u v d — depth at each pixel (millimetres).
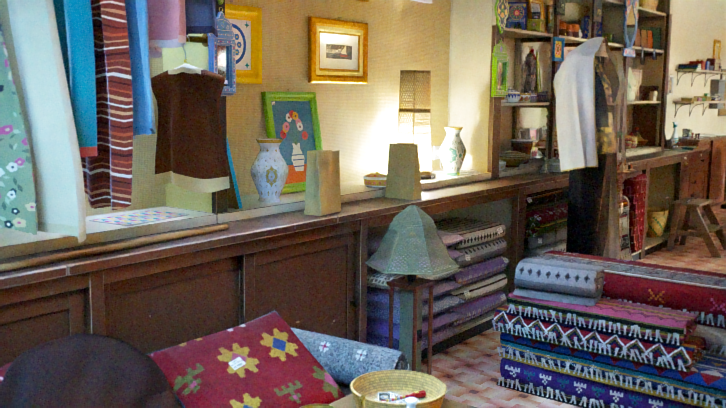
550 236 5188
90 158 2522
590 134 4482
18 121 2114
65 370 2049
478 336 4534
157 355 2410
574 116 4533
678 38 8570
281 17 3761
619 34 6524
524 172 5219
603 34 6415
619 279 3689
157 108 3244
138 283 2692
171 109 3058
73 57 2322
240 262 3061
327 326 3492
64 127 2229
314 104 3953
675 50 8527
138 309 2711
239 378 2416
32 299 2361
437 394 2123
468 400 3592
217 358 2440
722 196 9603
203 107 2975
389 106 4512
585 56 4491
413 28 4627
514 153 5169
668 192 7461
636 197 6340
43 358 2045
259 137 3720
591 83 4462
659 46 7196
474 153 4925
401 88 4518
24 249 2498
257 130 3705
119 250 2601
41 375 2008
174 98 3023
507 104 5015
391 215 3744
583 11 6491
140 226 2840
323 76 4005
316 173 3364
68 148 2229
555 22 5421
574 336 3499
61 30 2394
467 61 4889
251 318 3101
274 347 2584
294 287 3296
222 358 2449
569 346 3516
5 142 2118
